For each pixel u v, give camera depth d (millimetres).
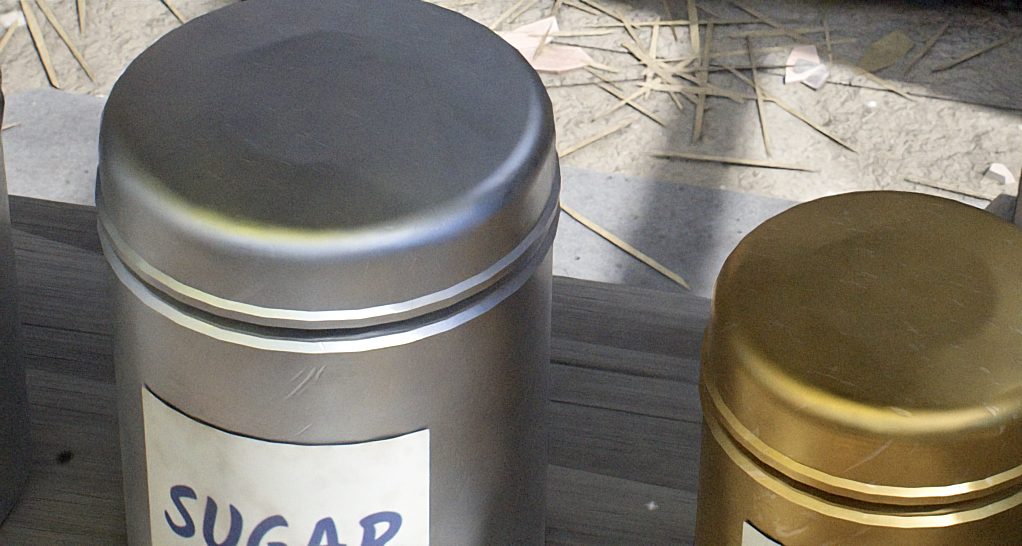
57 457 647
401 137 551
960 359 549
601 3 2197
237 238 530
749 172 2040
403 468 562
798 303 559
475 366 559
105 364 672
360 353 543
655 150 2054
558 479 650
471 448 570
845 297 561
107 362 672
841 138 2079
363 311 537
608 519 641
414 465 562
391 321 539
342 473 558
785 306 558
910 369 546
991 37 2194
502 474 583
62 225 710
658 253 1959
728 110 2097
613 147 2054
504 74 571
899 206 586
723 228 1985
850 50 2166
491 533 589
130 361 566
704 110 2096
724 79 2128
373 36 576
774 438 549
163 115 553
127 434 582
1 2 2147
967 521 553
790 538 559
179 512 574
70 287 692
